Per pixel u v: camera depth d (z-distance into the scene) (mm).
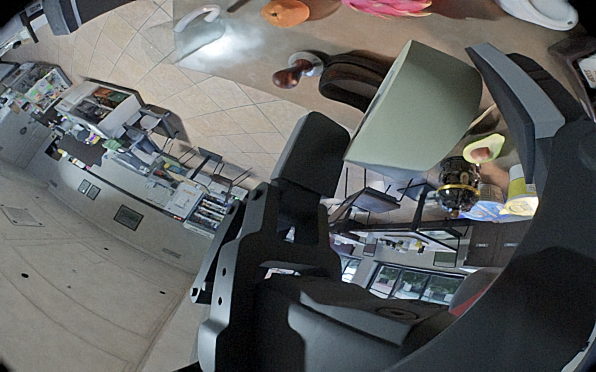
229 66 311
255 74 323
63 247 1976
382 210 1885
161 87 1599
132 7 434
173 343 1288
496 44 94
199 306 2578
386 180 2131
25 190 2291
